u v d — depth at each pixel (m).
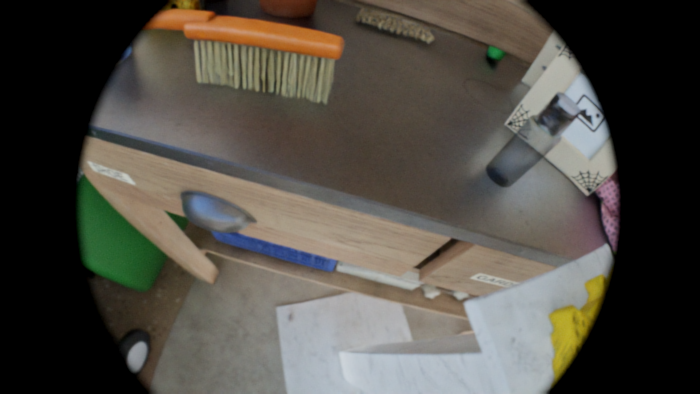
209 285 0.925
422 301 0.812
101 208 0.520
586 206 0.255
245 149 0.204
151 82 0.232
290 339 0.869
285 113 0.237
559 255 0.206
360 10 0.418
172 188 0.268
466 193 0.223
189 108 0.219
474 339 0.260
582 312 0.128
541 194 0.246
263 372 0.803
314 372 0.824
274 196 0.234
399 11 0.485
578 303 0.142
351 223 0.246
